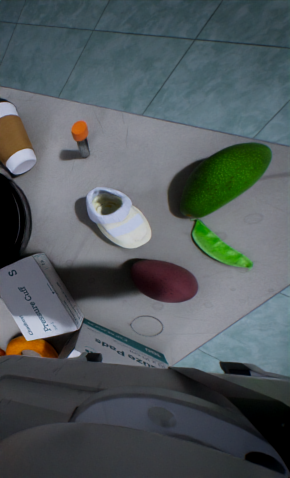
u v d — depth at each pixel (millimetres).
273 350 797
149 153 261
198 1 701
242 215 236
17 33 962
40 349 353
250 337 819
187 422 53
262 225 231
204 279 263
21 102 316
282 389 75
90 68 868
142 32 777
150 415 59
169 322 289
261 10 648
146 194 271
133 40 792
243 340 830
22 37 956
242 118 711
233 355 854
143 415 58
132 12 778
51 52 918
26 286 305
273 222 227
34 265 293
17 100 318
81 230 315
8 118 276
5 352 428
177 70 757
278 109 674
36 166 325
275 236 228
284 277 231
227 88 713
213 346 878
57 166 312
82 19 847
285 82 656
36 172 327
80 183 303
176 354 293
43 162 319
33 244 354
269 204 225
